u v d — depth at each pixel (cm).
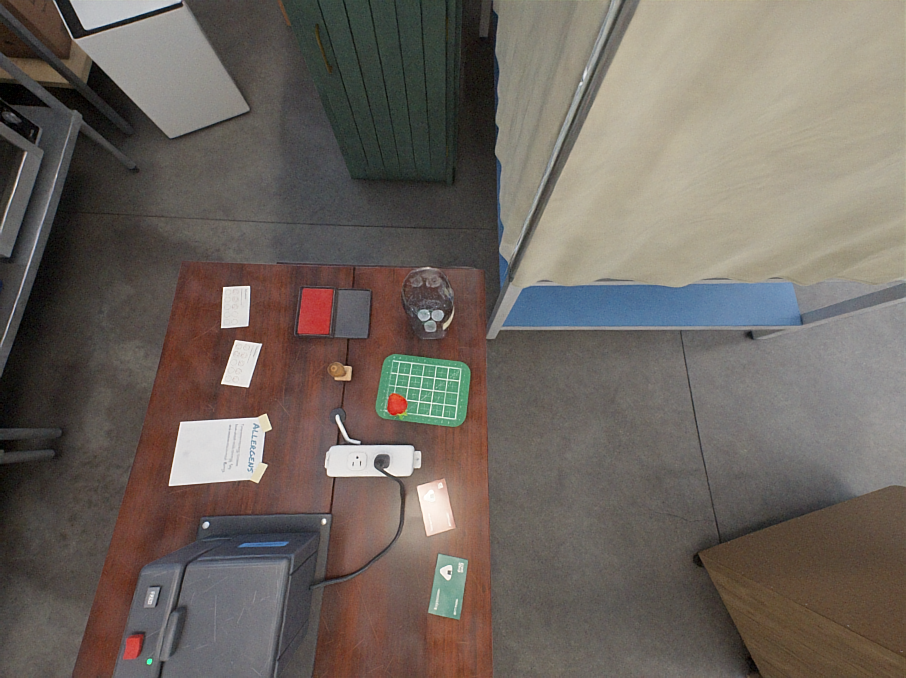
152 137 190.3
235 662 46.2
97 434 154.0
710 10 35.5
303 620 55.5
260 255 175.1
